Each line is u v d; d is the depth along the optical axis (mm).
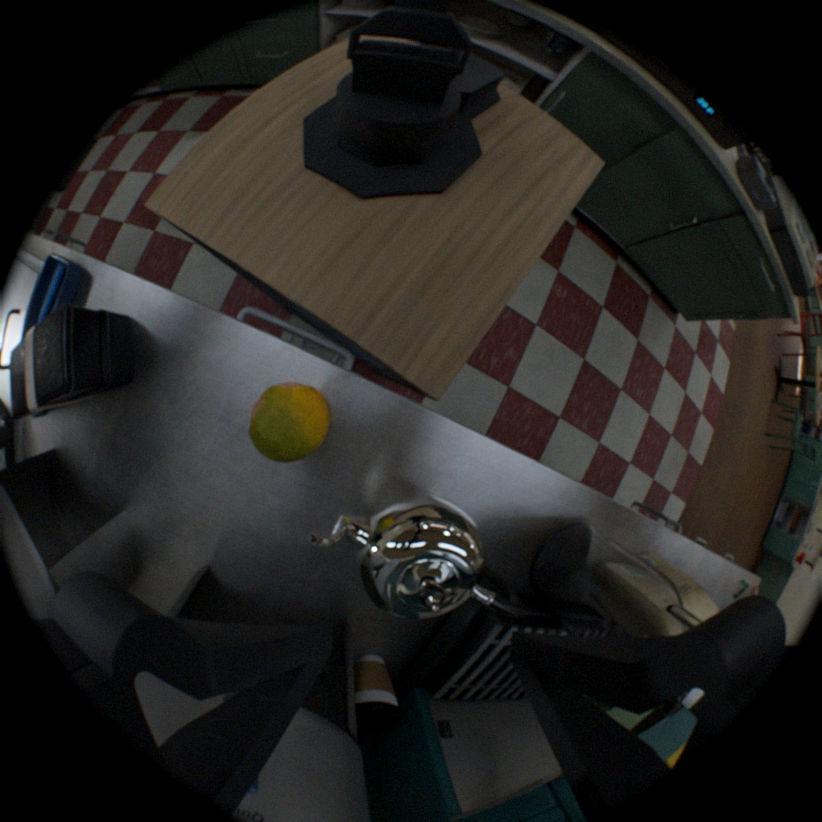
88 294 212
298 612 332
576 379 1349
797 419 1506
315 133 233
